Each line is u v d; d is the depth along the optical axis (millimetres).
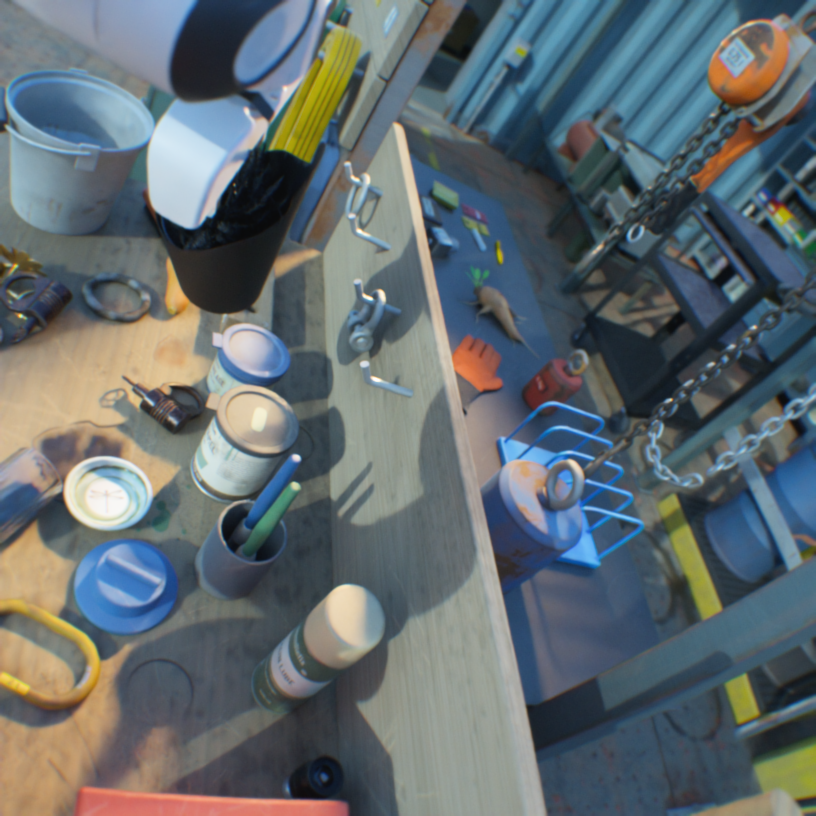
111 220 1030
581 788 1827
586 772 1872
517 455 1237
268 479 871
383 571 705
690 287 3140
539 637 999
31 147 824
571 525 926
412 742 572
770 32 756
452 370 717
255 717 670
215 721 647
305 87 1198
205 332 982
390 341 857
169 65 282
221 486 788
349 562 791
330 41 1105
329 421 991
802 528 2479
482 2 6288
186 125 421
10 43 2684
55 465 728
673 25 4431
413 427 731
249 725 662
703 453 3613
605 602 1130
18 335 794
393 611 663
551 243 4428
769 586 634
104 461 740
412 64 1068
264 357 885
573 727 814
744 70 782
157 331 934
